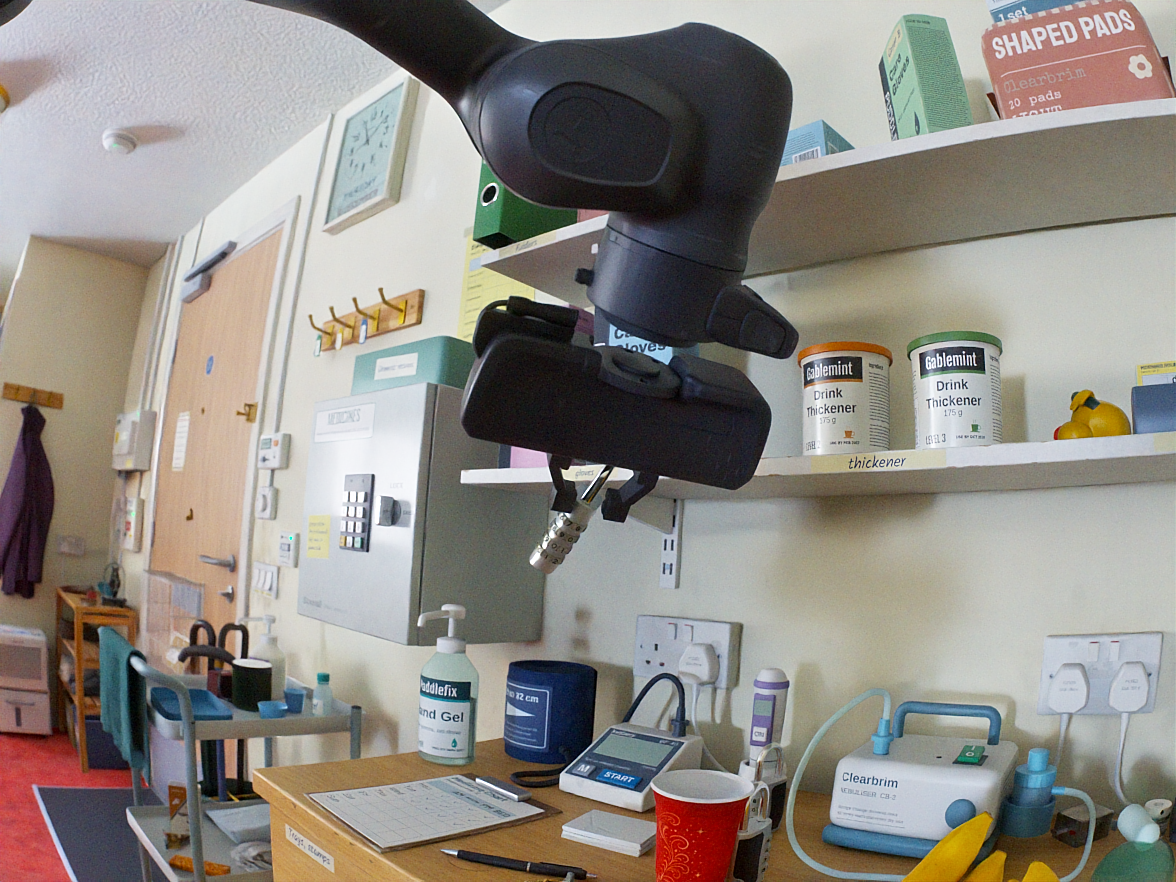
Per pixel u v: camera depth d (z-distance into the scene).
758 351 0.430
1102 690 0.552
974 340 0.585
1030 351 0.700
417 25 0.402
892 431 0.806
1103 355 0.636
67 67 1.561
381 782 0.740
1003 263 0.732
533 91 0.330
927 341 0.612
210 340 2.342
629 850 0.588
